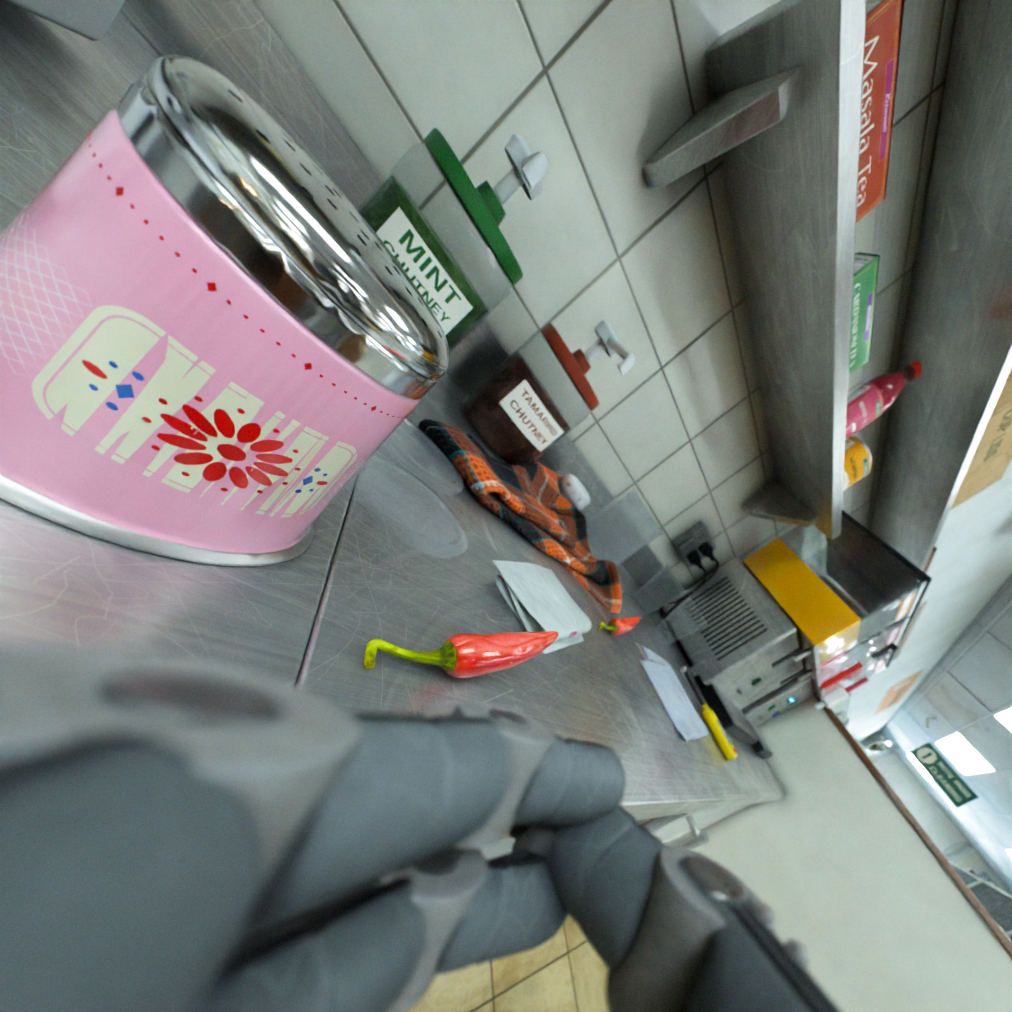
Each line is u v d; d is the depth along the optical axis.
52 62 0.173
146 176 0.067
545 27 0.332
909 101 0.467
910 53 0.435
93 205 0.068
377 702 0.132
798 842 1.158
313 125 0.323
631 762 0.292
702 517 0.892
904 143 0.497
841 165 0.323
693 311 0.550
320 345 0.086
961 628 3.135
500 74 0.342
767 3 0.368
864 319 0.513
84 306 0.072
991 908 2.785
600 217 0.437
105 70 0.206
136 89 0.066
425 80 0.330
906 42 0.427
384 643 0.137
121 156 0.066
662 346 0.570
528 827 0.057
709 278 0.526
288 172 0.072
